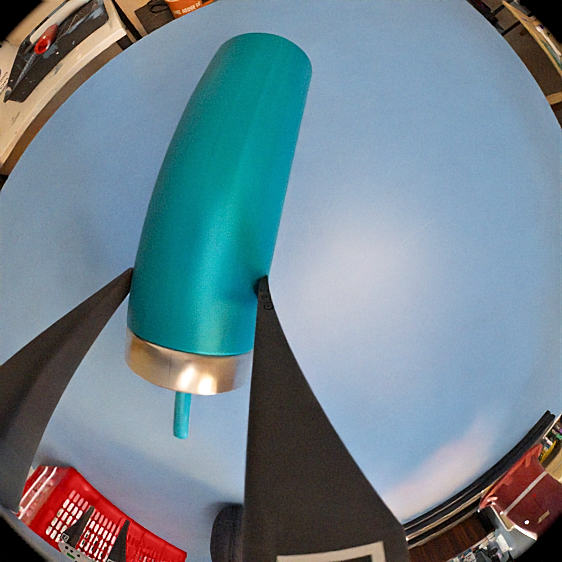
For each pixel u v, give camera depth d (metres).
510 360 0.246
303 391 0.060
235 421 0.247
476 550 0.565
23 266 0.218
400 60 0.188
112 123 0.197
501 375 0.249
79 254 0.218
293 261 0.222
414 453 0.263
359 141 0.206
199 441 0.252
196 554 0.329
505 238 0.220
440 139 0.204
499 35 0.152
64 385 0.060
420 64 0.188
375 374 0.240
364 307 0.229
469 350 0.240
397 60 0.189
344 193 0.214
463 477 0.286
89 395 0.245
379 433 0.253
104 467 0.269
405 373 0.241
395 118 0.202
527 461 0.221
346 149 0.208
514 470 0.234
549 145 0.194
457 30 0.168
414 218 0.217
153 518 0.294
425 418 0.252
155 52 0.183
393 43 0.184
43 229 0.212
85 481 0.276
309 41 0.187
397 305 0.229
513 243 0.221
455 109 0.197
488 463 0.286
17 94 0.140
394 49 0.186
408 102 0.198
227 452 0.255
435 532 0.282
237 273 0.108
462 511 0.294
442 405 0.250
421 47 0.182
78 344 0.072
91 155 0.202
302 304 0.228
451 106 0.197
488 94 0.189
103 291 0.094
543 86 0.382
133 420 0.249
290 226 0.218
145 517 0.296
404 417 0.250
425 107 0.199
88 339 0.079
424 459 0.266
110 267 0.221
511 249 0.222
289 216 0.217
